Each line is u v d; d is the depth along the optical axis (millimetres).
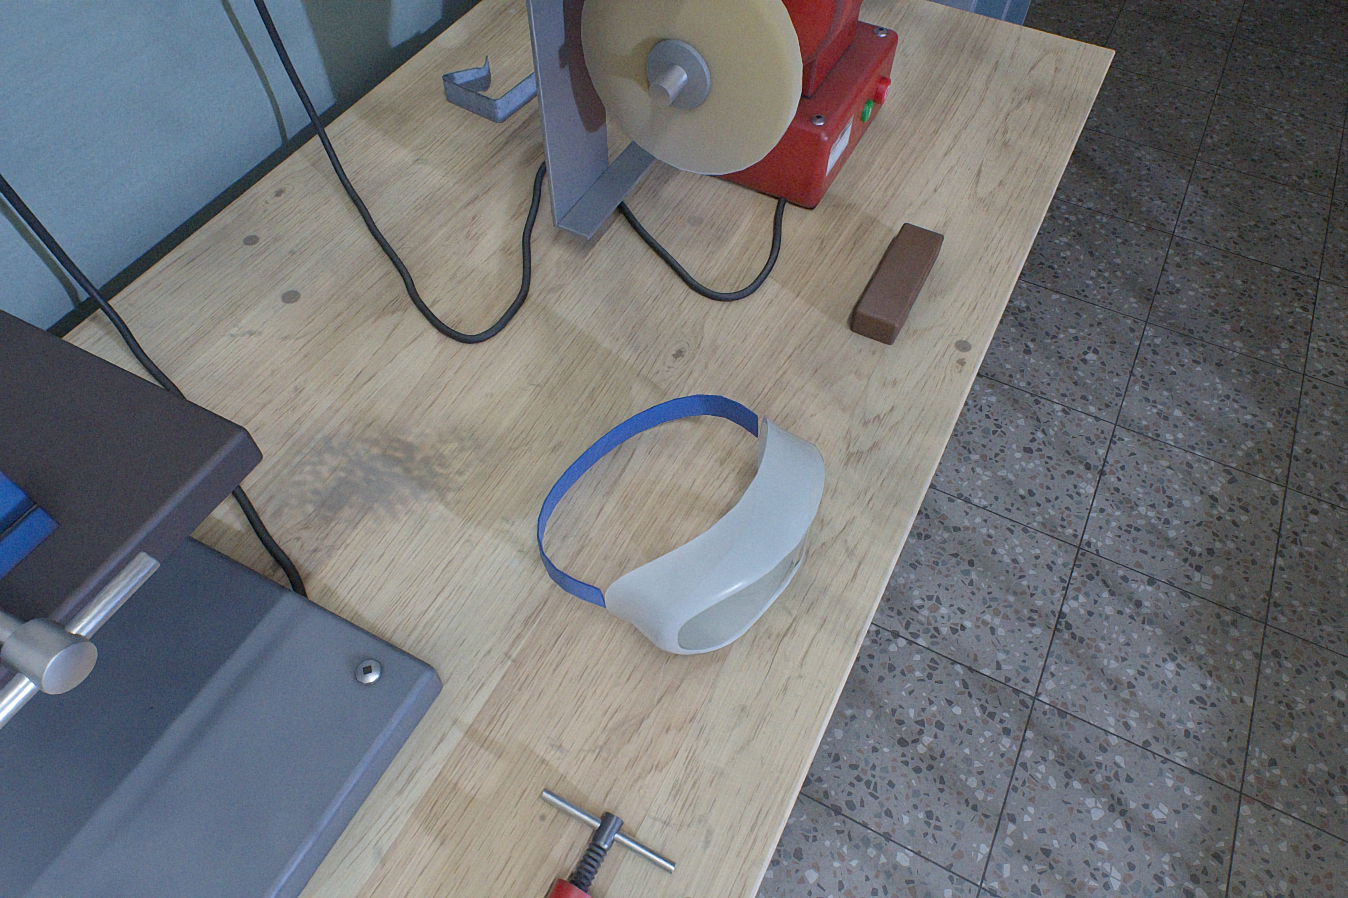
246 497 575
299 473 592
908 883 1241
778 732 500
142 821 440
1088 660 1433
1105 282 1925
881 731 1361
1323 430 1707
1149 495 1615
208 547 527
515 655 523
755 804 478
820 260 718
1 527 282
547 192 759
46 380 337
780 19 520
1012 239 736
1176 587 1510
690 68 555
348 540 564
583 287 696
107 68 632
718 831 470
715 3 521
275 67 757
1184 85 2346
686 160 617
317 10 774
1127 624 1470
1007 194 769
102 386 336
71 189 642
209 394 628
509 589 547
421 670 485
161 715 469
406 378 640
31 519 290
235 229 725
